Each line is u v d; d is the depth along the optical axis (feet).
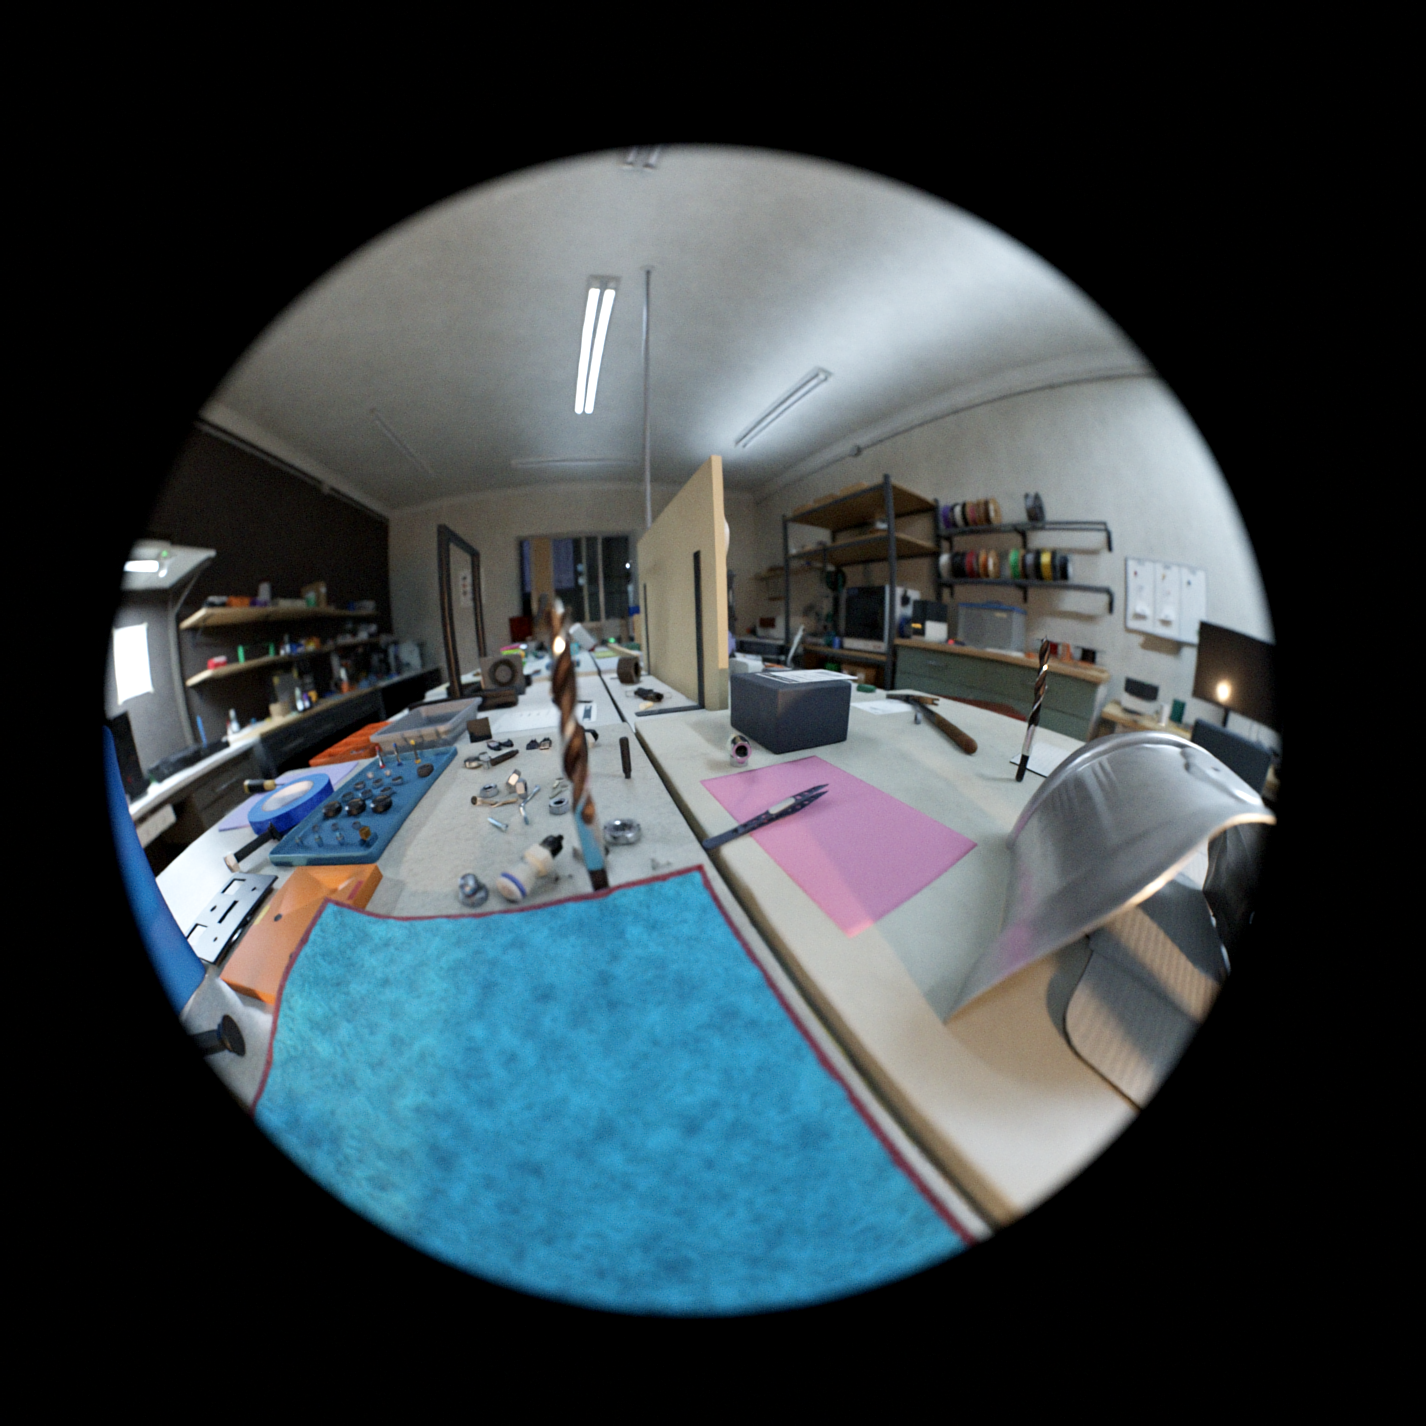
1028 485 3.311
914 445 5.318
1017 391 2.397
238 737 2.180
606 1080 0.249
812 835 0.733
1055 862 0.307
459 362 2.900
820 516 7.577
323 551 4.871
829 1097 0.212
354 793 0.881
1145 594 1.881
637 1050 0.291
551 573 11.103
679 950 0.447
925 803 0.808
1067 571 2.961
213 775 1.309
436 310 1.477
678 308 2.765
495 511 9.554
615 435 7.175
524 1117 0.184
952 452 4.521
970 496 4.611
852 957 0.413
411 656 8.732
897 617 6.227
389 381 2.474
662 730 1.531
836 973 0.392
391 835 0.672
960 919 0.427
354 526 6.028
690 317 2.999
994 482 3.961
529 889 0.544
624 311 2.735
